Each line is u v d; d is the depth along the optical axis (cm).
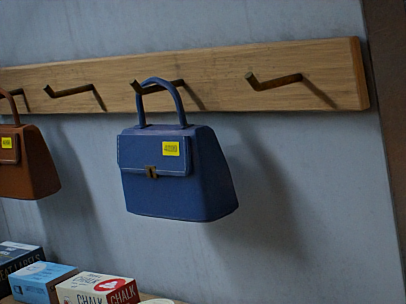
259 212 112.7
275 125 106.1
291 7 98.8
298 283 111.9
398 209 97.9
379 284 102.7
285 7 99.4
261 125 107.7
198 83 109.7
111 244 138.3
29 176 131.5
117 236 136.4
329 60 94.6
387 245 100.1
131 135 110.7
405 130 98.3
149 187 110.5
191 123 116.3
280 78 95.6
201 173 104.2
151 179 109.7
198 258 124.2
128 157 111.4
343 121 98.9
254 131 108.8
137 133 110.9
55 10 129.7
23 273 139.7
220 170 106.6
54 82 131.5
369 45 93.0
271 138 107.2
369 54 93.4
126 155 111.7
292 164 106.2
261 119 107.4
